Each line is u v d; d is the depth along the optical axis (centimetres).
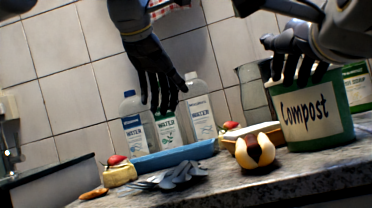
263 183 48.7
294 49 39.9
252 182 49.9
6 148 95.4
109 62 115.0
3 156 94.4
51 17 118.4
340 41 30.3
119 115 115.1
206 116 99.3
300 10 31.5
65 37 117.7
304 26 37.4
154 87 71.9
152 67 68.6
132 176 79.6
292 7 31.4
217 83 108.3
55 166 78.2
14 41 121.4
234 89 107.3
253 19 105.4
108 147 116.4
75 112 118.2
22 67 121.3
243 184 50.1
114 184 77.8
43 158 121.2
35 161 121.8
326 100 59.0
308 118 59.7
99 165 117.3
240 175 56.4
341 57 32.1
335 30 29.6
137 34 60.3
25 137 122.2
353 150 53.8
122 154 115.5
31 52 120.4
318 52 34.8
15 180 65.8
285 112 62.2
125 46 63.1
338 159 50.5
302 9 31.6
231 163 69.2
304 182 47.6
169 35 110.7
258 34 105.3
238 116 107.5
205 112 99.3
